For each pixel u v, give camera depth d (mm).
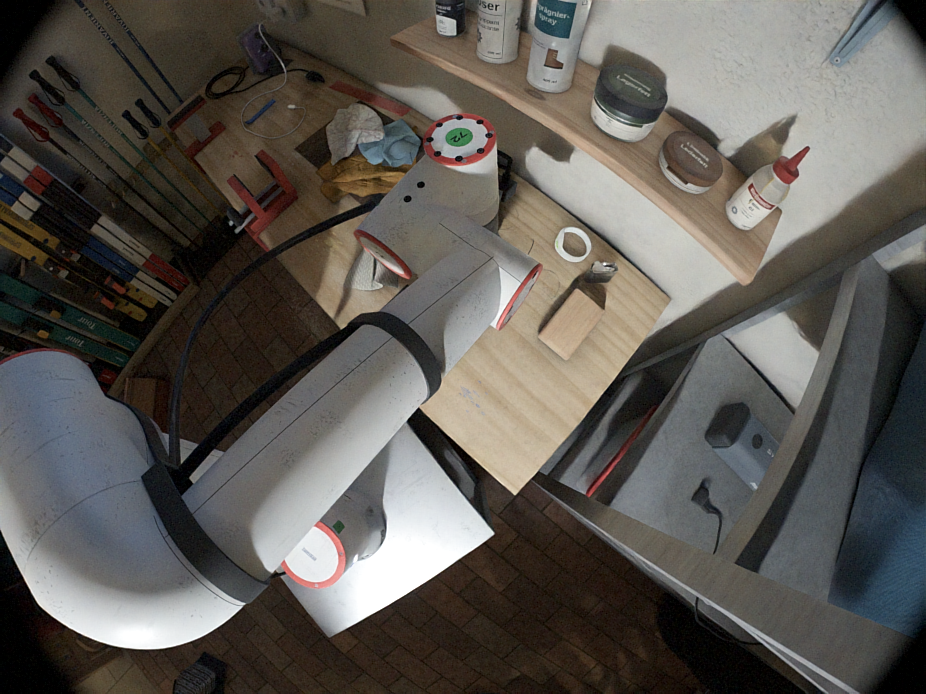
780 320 514
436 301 294
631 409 1013
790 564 210
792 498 225
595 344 692
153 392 1414
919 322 267
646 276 738
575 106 401
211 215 1764
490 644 1257
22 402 130
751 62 270
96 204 1101
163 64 966
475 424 655
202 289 1670
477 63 423
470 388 672
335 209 769
